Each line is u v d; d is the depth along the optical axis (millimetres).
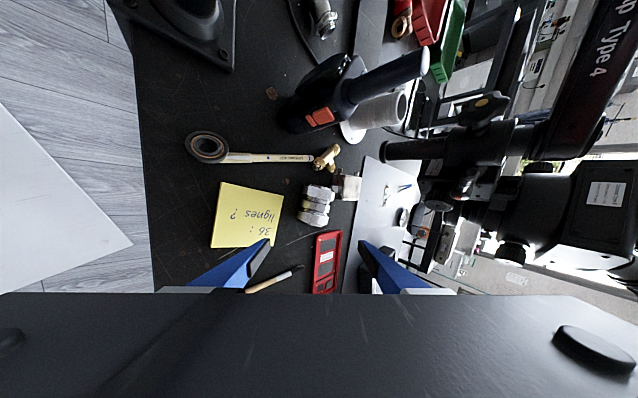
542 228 216
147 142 133
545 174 237
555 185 222
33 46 428
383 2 257
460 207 290
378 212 426
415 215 1402
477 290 2707
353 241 378
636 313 1781
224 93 158
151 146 135
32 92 441
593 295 1967
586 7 1940
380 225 453
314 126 168
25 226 473
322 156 243
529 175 246
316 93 140
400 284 59
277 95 192
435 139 226
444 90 2432
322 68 130
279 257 250
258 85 176
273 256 242
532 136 160
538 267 2256
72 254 540
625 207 181
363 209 373
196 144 144
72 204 517
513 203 241
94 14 473
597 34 120
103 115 524
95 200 553
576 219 198
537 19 1771
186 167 153
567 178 219
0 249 457
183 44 129
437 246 1159
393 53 316
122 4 106
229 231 185
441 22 357
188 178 156
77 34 464
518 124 2152
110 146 547
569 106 138
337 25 222
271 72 181
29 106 443
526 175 248
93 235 560
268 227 216
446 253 1115
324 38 207
